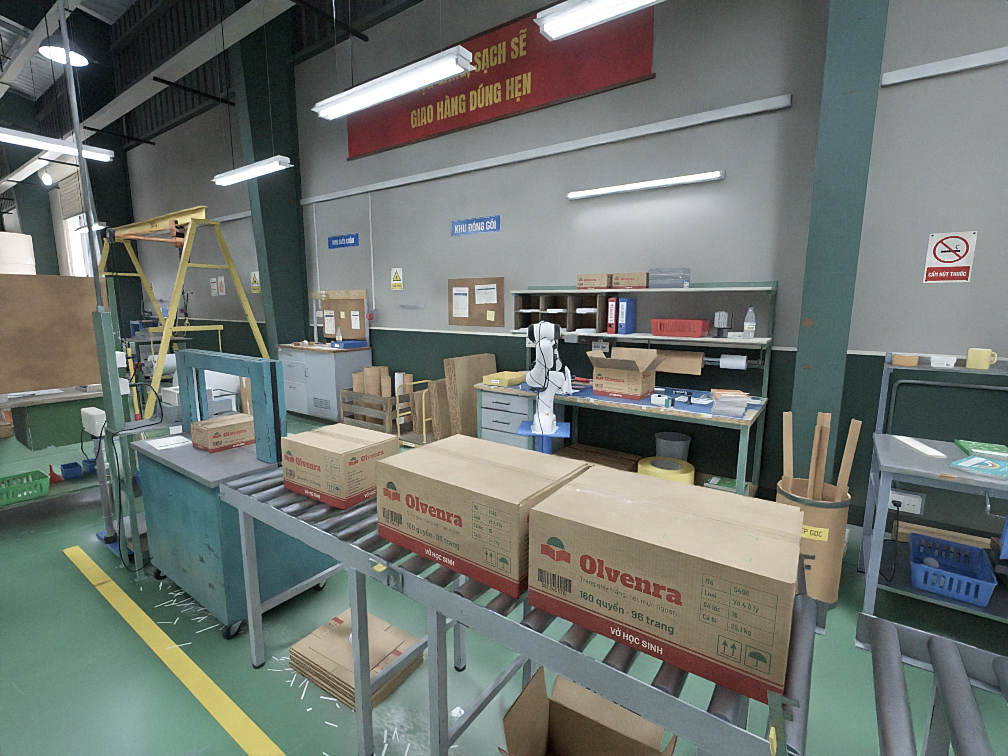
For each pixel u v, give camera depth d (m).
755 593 0.819
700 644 0.886
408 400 5.010
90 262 12.735
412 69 2.516
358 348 5.556
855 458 3.077
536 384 3.087
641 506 1.082
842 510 2.182
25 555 2.715
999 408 2.660
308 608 2.254
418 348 5.294
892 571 2.194
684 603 0.893
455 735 1.331
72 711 1.683
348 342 5.766
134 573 2.539
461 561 1.224
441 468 1.326
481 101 4.383
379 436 1.782
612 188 3.720
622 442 4.011
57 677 1.835
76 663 1.906
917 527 2.737
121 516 2.570
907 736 0.775
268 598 2.125
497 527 1.134
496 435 3.784
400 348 5.466
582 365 4.137
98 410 2.626
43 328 3.040
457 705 1.714
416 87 2.726
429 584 1.204
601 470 1.315
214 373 6.100
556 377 3.056
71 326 3.150
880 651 0.967
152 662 1.913
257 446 2.098
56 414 3.136
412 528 1.326
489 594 2.368
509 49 4.147
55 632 2.084
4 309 2.890
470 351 4.859
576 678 0.973
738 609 0.838
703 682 1.823
